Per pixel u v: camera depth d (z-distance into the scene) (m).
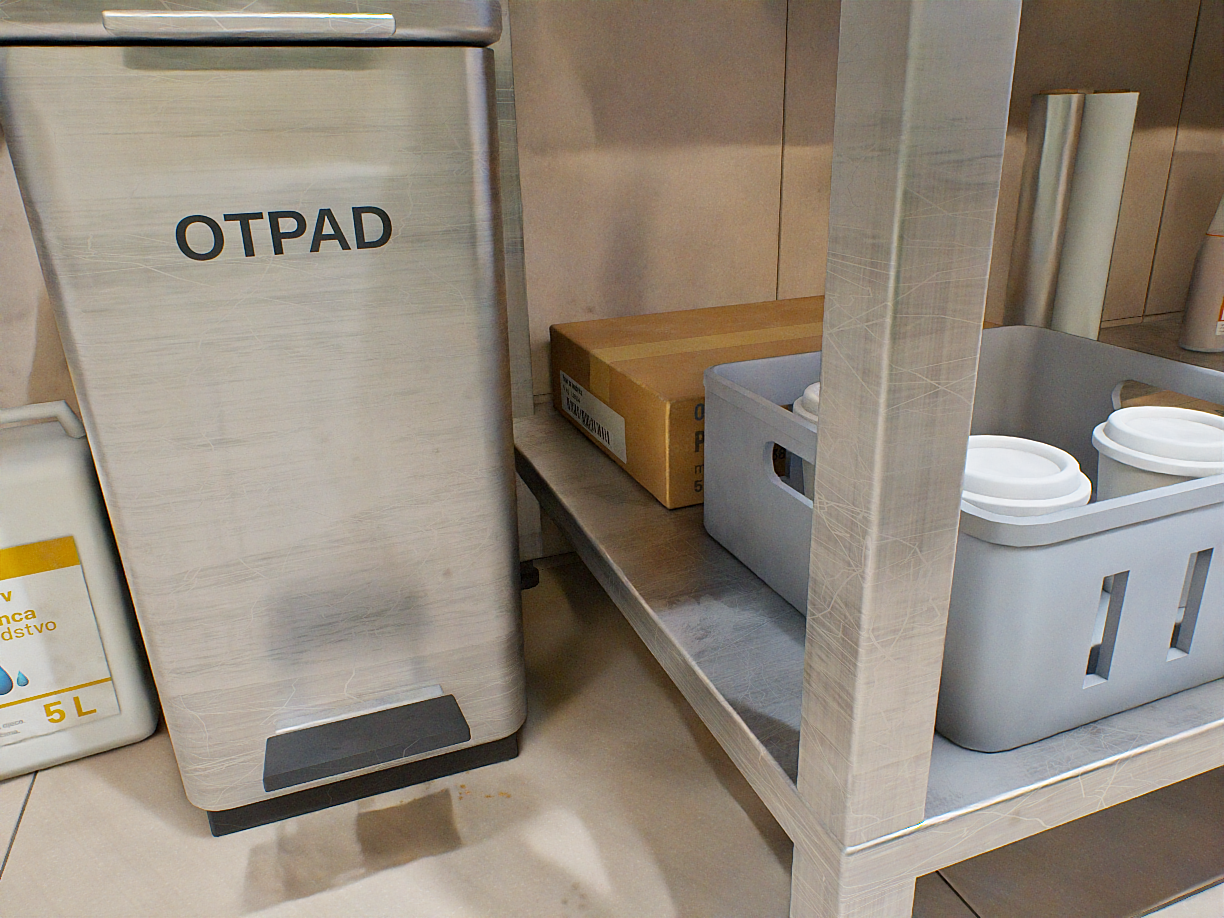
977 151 0.277
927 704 0.353
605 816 0.656
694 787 0.682
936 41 0.260
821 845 0.379
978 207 0.284
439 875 0.608
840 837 0.366
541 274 0.933
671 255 0.979
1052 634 0.398
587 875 0.605
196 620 0.572
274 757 0.531
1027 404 0.722
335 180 0.513
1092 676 0.429
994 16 0.264
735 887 0.592
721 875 0.602
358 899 0.591
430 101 0.517
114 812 0.672
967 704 0.409
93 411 0.515
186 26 0.438
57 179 0.466
